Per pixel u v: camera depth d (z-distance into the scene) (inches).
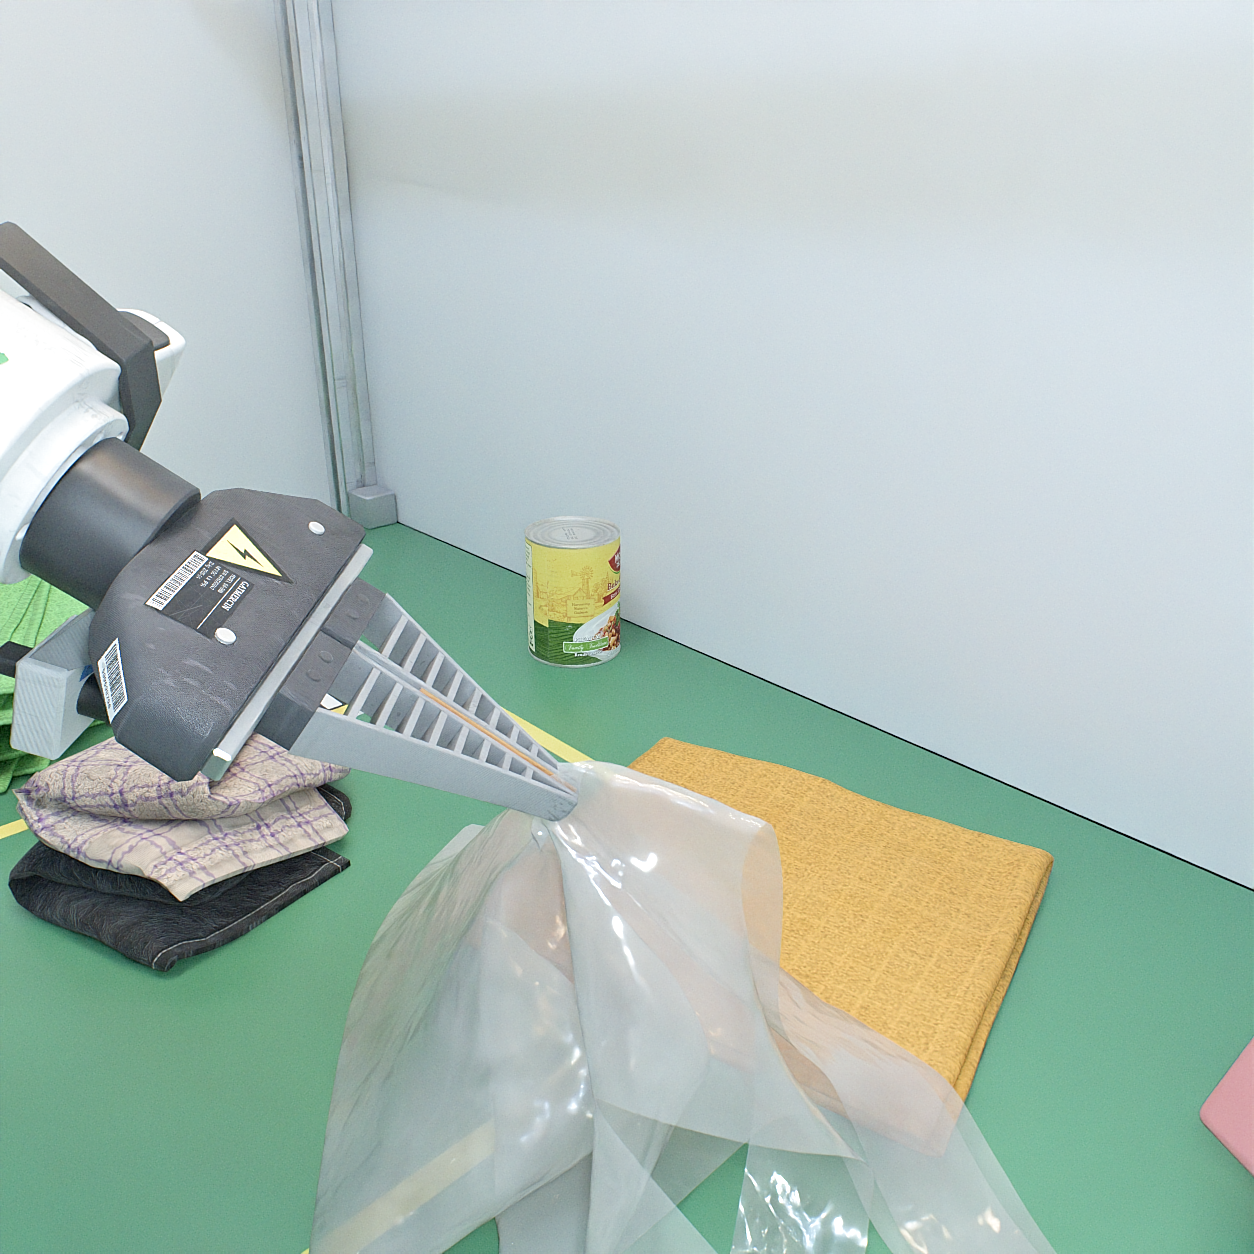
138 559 11.92
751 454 29.98
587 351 33.87
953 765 27.59
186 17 37.11
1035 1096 17.80
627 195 30.72
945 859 22.98
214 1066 18.30
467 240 36.85
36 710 13.44
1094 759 24.81
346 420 44.38
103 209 37.15
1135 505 22.47
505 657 33.46
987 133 22.58
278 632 12.36
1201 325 20.57
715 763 26.50
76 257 37.03
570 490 36.50
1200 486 21.41
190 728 10.79
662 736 28.91
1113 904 22.44
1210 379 20.72
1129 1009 19.65
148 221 38.26
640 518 34.23
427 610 36.93
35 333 11.85
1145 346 21.44
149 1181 16.23
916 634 27.54
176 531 12.66
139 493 12.29
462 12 33.75
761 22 25.87
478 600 37.80
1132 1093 17.87
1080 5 20.57
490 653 33.73
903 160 24.15
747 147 27.19
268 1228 15.53
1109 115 20.74
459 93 34.97
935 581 26.66
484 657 33.46
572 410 35.23
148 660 10.94
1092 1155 16.75
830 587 29.22
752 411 29.52
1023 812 25.61
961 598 26.24
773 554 30.43
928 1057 17.80
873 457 26.99
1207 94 19.43
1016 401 23.77
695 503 32.18
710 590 32.76
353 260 42.43
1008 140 22.30
